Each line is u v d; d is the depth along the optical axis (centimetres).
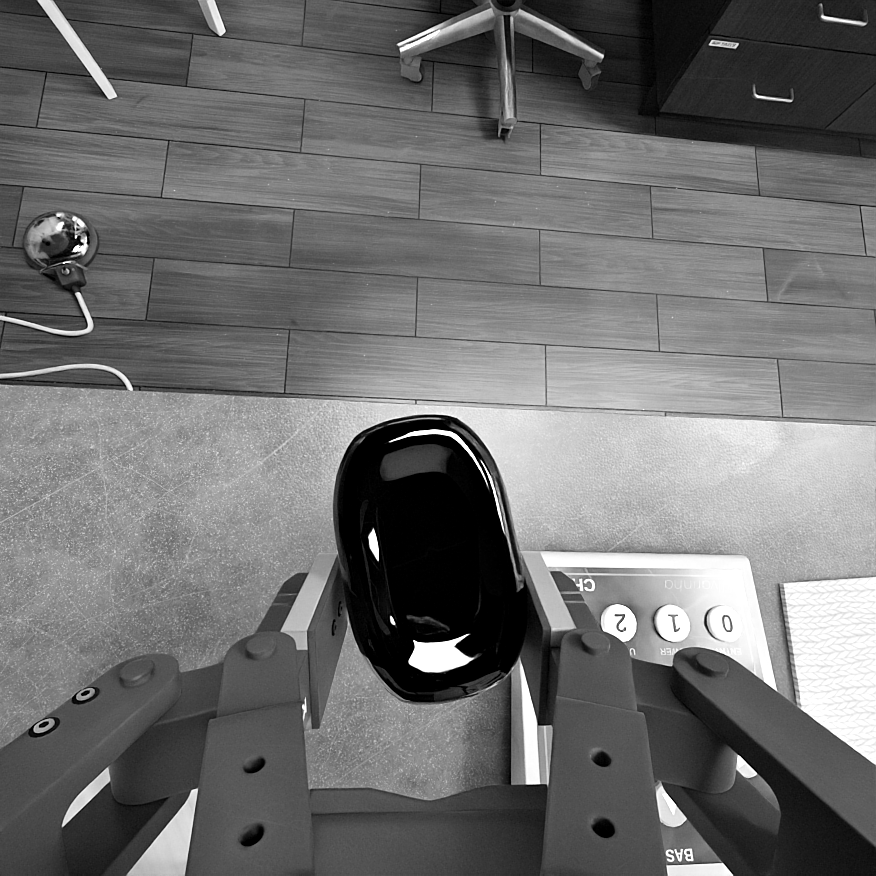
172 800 8.5
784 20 103.1
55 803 6.5
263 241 121.0
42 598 22.8
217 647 23.2
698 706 8.2
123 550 23.5
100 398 24.5
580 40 127.2
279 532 24.3
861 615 26.3
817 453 28.0
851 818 6.0
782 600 26.2
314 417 25.4
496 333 123.2
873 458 28.3
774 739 7.2
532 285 126.5
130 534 23.6
